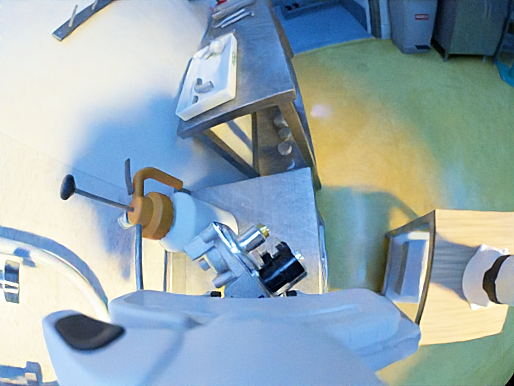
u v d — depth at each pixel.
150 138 0.552
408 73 1.068
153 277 0.466
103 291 0.321
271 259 0.202
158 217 0.288
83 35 0.302
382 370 0.566
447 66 0.854
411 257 0.613
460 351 0.307
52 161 0.268
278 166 1.101
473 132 0.678
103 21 0.353
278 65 0.475
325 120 1.334
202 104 0.519
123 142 0.457
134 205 0.286
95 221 0.352
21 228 0.184
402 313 0.422
